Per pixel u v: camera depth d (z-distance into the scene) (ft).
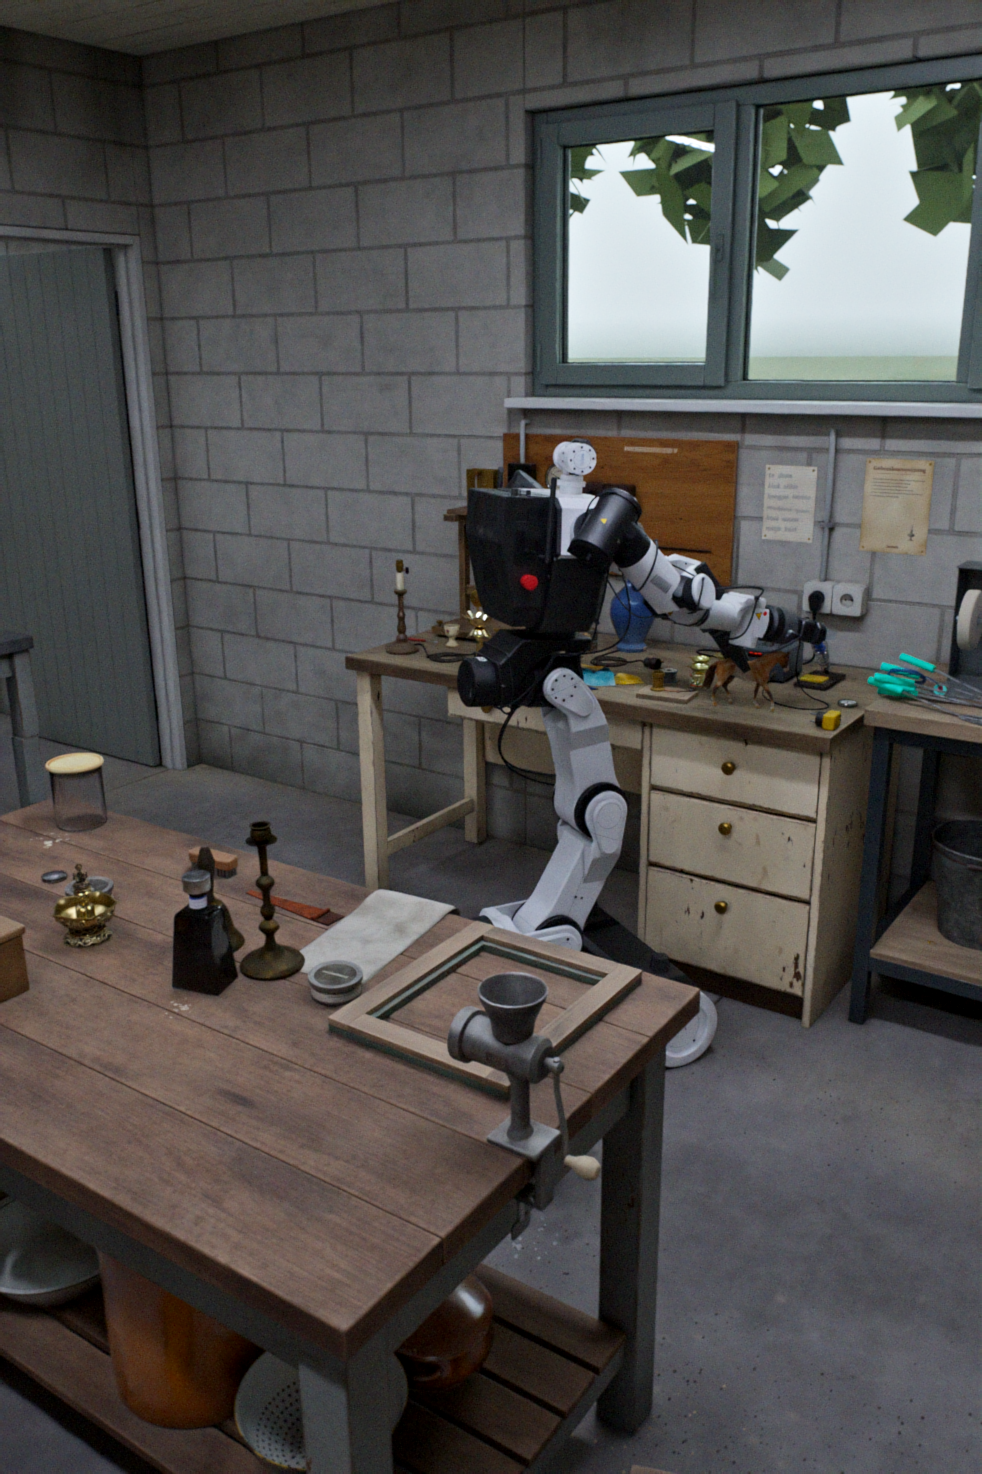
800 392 11.192
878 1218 8.101
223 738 16.779
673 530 12.035
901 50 9.868
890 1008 10.651
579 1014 5.572
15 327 16.283
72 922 6.329
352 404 14.011
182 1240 4.298
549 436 12.559
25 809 8.359
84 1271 6.758
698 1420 6.597
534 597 8.827
